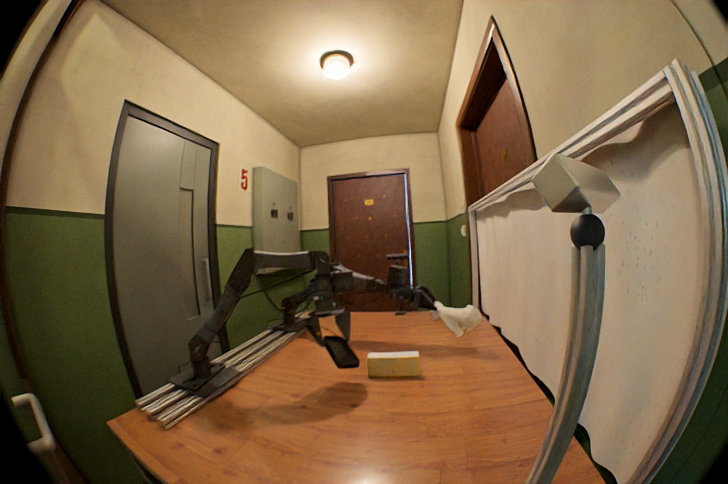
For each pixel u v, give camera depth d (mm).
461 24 1031
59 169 385
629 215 263
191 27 787
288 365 806
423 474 317
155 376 822
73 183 472
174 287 1102
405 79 1667
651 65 149
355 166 2807
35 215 276
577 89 369
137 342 775
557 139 502
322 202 2854
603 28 214
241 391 598
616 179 284
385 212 2784
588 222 127
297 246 2527
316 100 1884
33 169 240
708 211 85
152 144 943
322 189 2857
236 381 647
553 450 122
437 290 2653
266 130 2133
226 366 694
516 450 324
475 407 508
